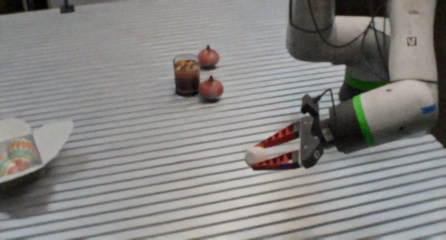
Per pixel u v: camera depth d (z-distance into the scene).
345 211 1.180
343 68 1.738
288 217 1.166
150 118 1.498
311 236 1.118
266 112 1.520
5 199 1.218
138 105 1.564
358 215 1.170
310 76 1.694
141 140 1.411
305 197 1.220
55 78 1.698
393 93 0.955
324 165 1.317
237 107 1.543
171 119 1.502
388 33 1.415
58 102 1.574
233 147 1.382
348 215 1.169
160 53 1.837
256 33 1.968
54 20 2.098
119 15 2.127
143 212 1.182
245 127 1.460
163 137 1.421
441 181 1.260
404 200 1.207
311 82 1.662
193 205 1.202
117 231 1.139
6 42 1.930
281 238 1.114
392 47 1.107
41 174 1.277
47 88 1.644
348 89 1.529
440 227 1.132
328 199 1.215
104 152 1.367
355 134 0.976
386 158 1.340
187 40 1.922
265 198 1.219
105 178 1.281
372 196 1.220
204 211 1.184
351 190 1.238
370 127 0.963
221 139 1.418
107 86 1.652
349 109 0.986
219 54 1.826
